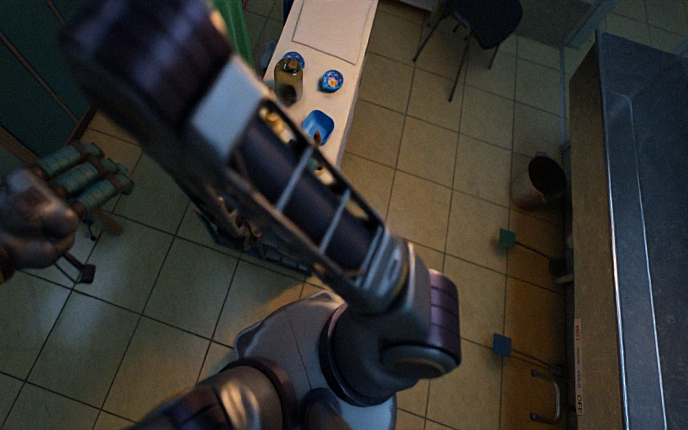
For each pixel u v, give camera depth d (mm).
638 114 1697
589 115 1519
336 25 1307
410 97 2489
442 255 2088
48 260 521
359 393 634
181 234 1977
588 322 1254
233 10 891
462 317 1968
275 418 565
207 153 277
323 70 1231
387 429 644
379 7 2780
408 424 1750
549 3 2567
